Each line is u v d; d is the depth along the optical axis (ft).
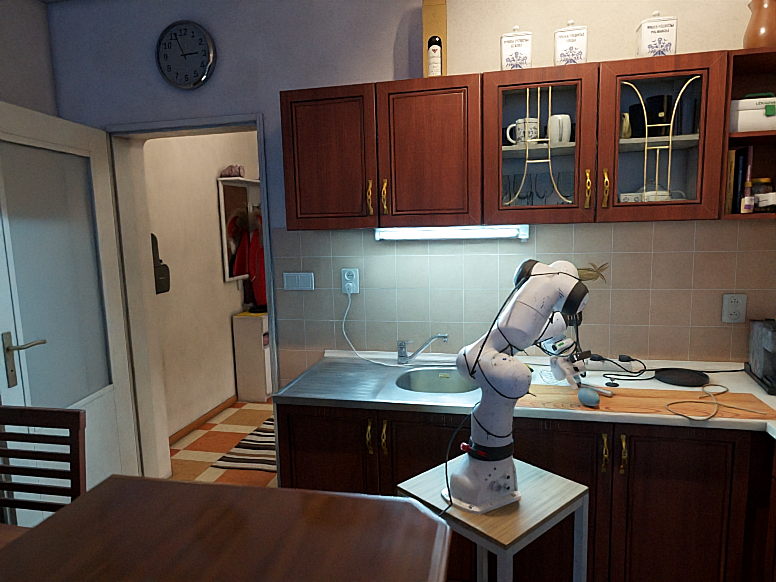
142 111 8.395
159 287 10.257
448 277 7.606
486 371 4.374
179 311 12.028
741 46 6.402
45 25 8.521
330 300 8.077
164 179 11.485
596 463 5.668
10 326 6.428
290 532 2.220
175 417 11.899
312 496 2.510
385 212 6.637
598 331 7.229
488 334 4.373
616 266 7.060
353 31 7.454
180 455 11.156
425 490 4.700
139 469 9.372
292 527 2.257
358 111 6.572
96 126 8.626
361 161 6.662
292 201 6.917
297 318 8.247
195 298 12.642
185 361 12.259
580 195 6.089
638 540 5.677
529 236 7.266
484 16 7.028
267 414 13.451
